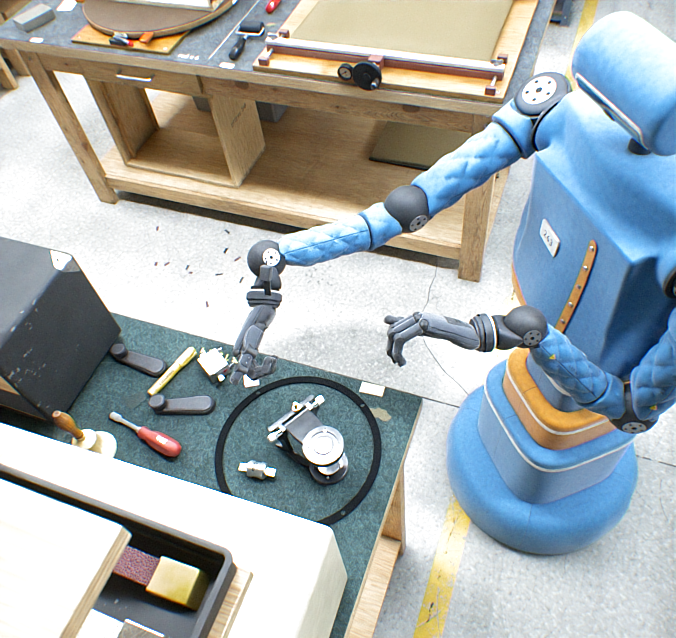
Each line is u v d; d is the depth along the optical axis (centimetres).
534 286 125.3
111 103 263.1
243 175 270.9
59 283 110.4
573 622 172.8
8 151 328.2
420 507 195.8
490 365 224.3
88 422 121.1
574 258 109.3
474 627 174.2
